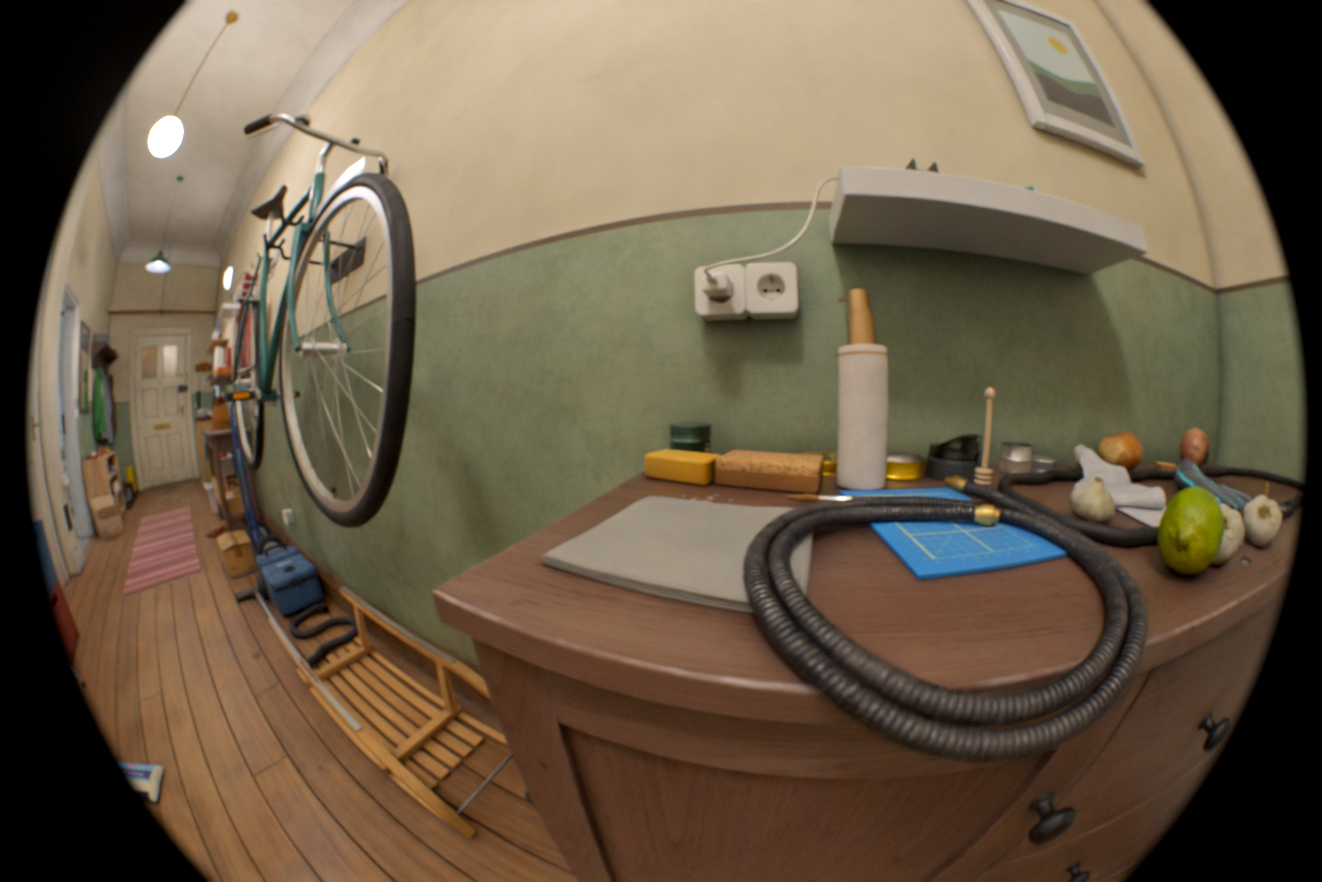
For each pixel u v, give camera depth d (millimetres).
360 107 884
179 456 2209
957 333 436
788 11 416
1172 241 202
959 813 101
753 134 491
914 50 358
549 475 679
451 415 752
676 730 141
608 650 135
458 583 177
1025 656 88
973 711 71
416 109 745
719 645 138
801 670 109
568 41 566
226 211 1824
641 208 567
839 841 128
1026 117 309
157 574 669
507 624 148
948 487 335
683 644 140
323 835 249
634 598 177
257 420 663
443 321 736
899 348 470
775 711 111
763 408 545
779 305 476
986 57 302
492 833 451
